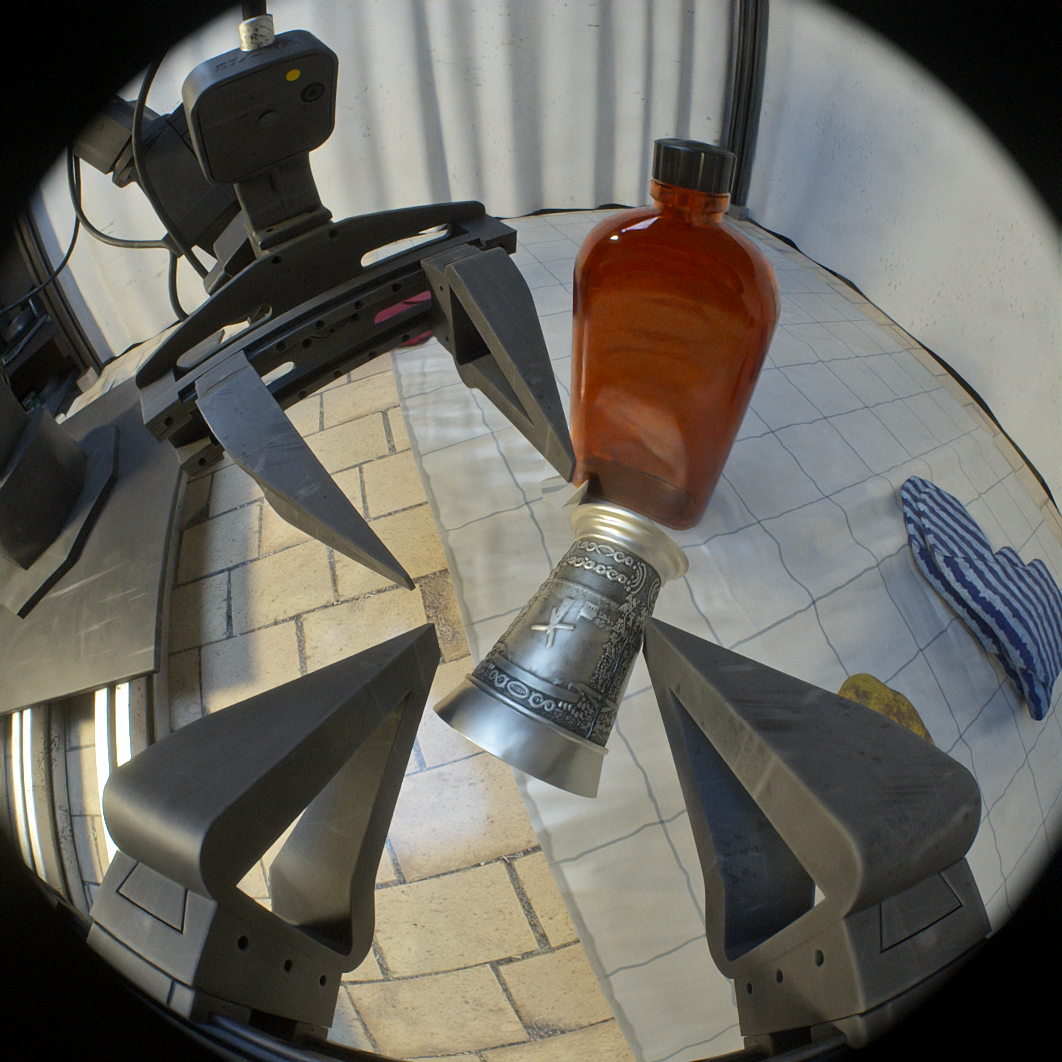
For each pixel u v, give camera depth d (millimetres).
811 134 437
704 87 471
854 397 361
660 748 209
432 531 286
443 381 369
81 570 220
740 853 58
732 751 56
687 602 253
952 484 302
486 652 238
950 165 243
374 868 65
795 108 416
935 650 223
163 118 93
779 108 443
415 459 320
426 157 490
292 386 146
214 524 296
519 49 379
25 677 169
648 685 228
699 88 475
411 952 152
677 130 542
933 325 412
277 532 290
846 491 292
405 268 140
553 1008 134
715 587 257
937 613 237
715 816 64
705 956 145
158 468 270
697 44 398
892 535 267
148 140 94
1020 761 162
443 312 152
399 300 170
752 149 562
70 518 237
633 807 190
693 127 547
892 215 387
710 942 55
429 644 100
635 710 222
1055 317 216
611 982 142
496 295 127
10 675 167
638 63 425
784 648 234
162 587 216
